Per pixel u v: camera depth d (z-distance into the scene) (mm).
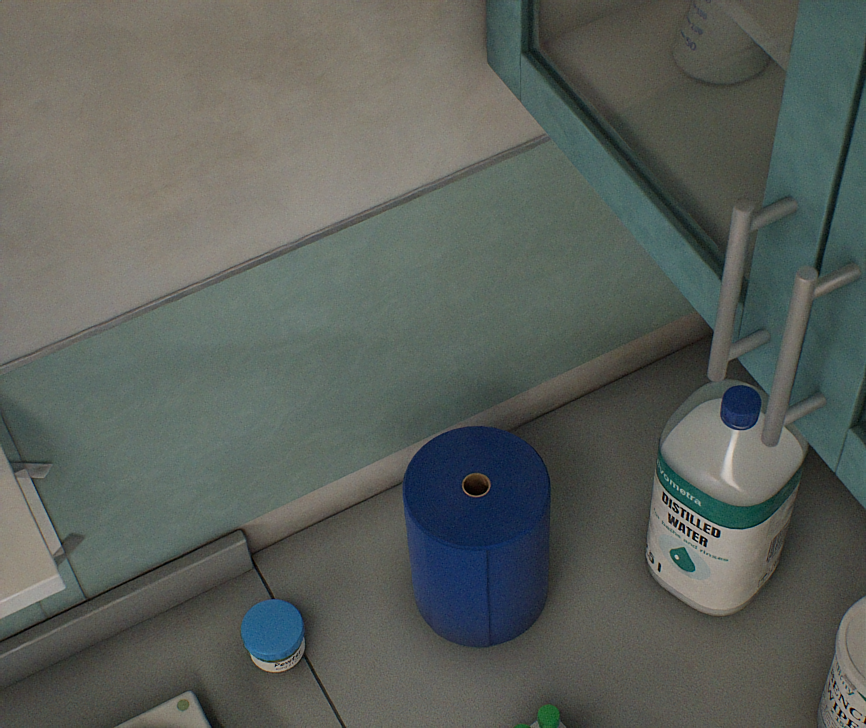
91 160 1184
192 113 1200
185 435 1483
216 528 1621
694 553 1541
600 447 1750
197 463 1524
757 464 1496
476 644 1601
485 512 1474
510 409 1741
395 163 1355
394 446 1677
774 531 1526
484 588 1507
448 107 1337
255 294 1387
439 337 1573
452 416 1691
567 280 1613
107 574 1584
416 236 1440
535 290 1597
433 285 1506
